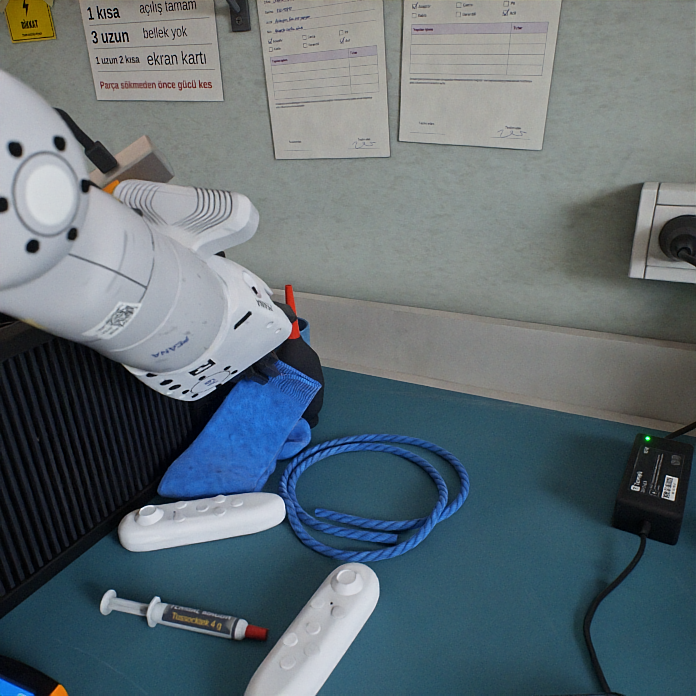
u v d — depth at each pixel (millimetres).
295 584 435
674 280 541
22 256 187
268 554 463
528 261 634
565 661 369
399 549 452
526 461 556
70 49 802
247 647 389
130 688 366
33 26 813
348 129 666
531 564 442
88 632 405
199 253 350
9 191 176
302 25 644
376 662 375
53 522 466
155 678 371
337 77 649
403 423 626
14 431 424
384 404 663
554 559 445
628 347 598
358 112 653
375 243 707
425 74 606
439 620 401
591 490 515
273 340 438
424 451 578
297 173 718
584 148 568
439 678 363
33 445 422
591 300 620
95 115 827
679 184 536
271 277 797
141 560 463
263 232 774
